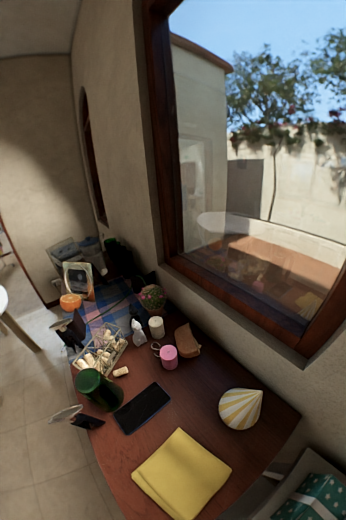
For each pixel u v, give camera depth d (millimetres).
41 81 766
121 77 357
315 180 2253
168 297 700
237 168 3619
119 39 258
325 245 2198
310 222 2666
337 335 176
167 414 310
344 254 1935
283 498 120
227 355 441
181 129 1862
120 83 378
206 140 2163
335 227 2248
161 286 723
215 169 2529
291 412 257
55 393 929
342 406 158
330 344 185
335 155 1736
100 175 978
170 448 224
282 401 288
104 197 1069
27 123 922
